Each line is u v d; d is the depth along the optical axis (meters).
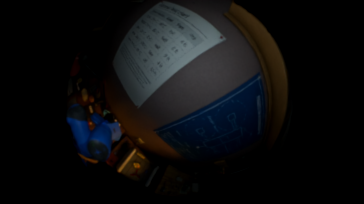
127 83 0.327
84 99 0.245
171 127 0.357
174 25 0.159
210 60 0.193
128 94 0.357
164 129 0.380
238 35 0.112
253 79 0.159
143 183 0.327
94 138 0.068
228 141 0.298
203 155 0.403
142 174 0.408
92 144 0.053
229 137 0.286
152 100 0.322
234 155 0.342
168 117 0.336
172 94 0.281
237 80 0.188
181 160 0.534
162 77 0.262
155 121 0.377
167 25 0.163
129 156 0.434
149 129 0.432
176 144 0.414
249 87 0.178
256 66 0.134
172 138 0.397
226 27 0.114
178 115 0.314
